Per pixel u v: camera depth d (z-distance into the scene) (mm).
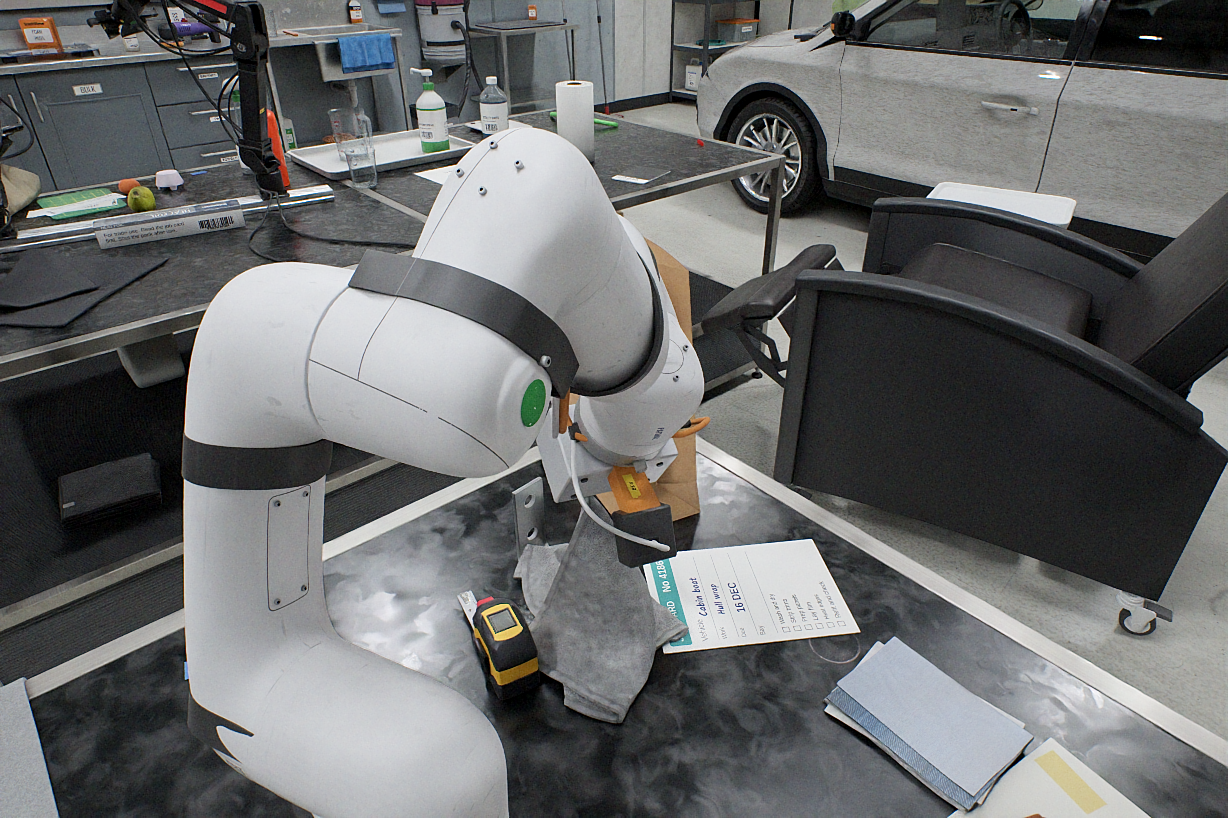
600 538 734
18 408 2183
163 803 665
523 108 6561
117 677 778
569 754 702
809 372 2004
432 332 308
